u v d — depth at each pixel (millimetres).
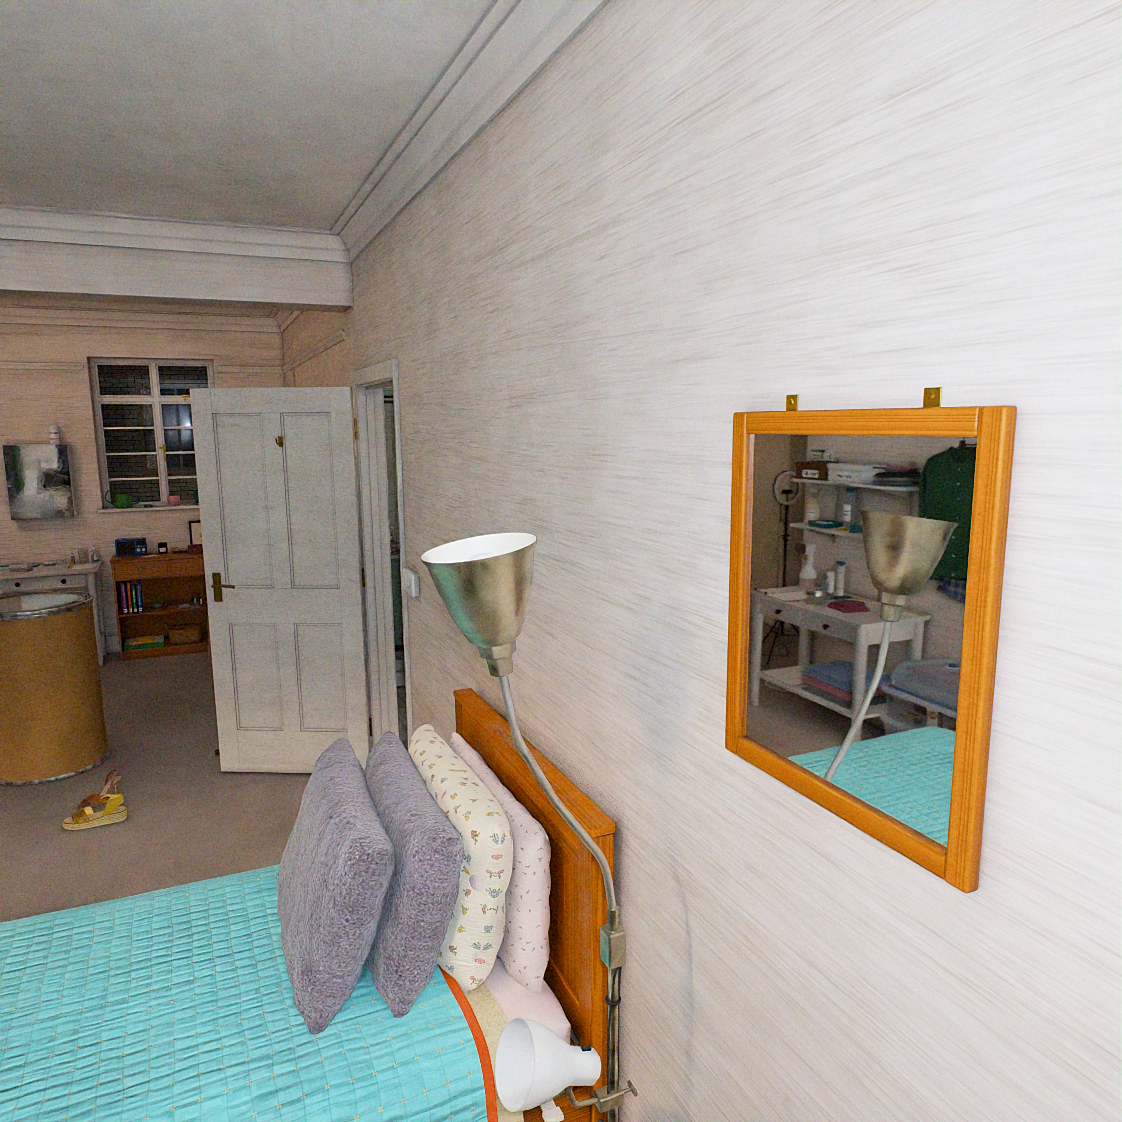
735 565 1260
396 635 6659
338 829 1825
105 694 5702
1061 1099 849
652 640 1558
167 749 4723
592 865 1710
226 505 4161
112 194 3201
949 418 885
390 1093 1597
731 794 1356
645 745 1615
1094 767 790
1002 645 872
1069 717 810
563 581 1921
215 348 6739
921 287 932
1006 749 877
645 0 1411
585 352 1725
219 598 4229
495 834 1792
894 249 963
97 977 1885
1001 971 904
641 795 1646
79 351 6360
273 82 2168
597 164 1614
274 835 3723
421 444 3013
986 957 920
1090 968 810
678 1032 1581
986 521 853
